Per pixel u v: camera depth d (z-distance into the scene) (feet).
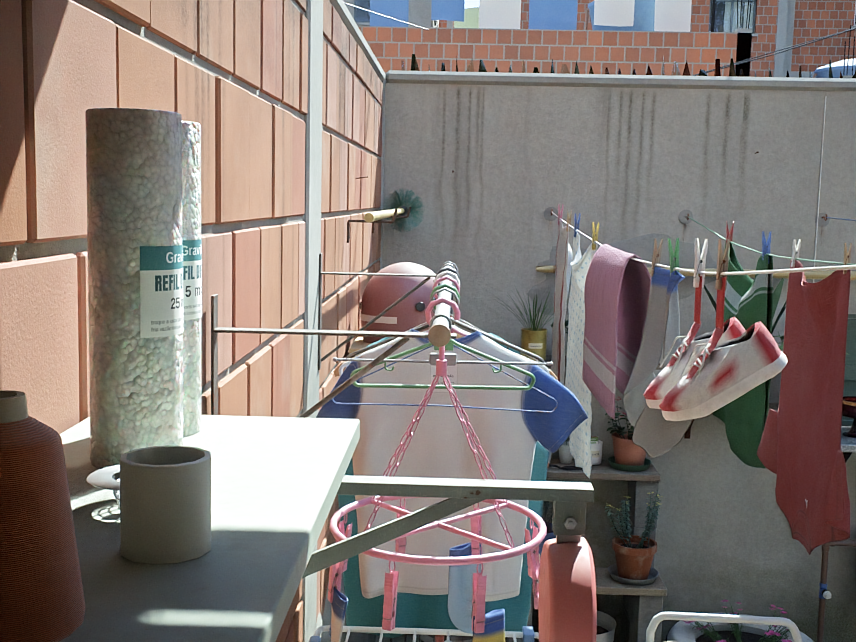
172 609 1.557
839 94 13.751
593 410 14.310
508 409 5.956
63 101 2.694
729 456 14.330
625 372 8.333
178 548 1.749
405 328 10.010
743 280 11.253
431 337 3.985
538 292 14.140
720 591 14.552
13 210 2.411
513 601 7.595
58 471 1.361
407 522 3.143
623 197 13.985
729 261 11.414
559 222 12.691
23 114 2.454
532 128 13.910
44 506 1.332
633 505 13.848
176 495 1.738
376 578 6.349
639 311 7.839
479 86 13.872
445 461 6.324
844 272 8.173
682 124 13.854
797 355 9.330
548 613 3.017
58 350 2.709
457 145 13.966
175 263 2.328
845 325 8.154
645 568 13.213
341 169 9.149
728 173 13.912
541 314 13.531
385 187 14.053
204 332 4.308
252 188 5.209
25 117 2.506
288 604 1.697
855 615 14.532
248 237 5.142
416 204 13.624
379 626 7.547
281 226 6.134
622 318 8.513
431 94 13.902
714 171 13.914
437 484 3.101
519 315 14.192
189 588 1.641
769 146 13.854
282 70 6.064
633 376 6.604
